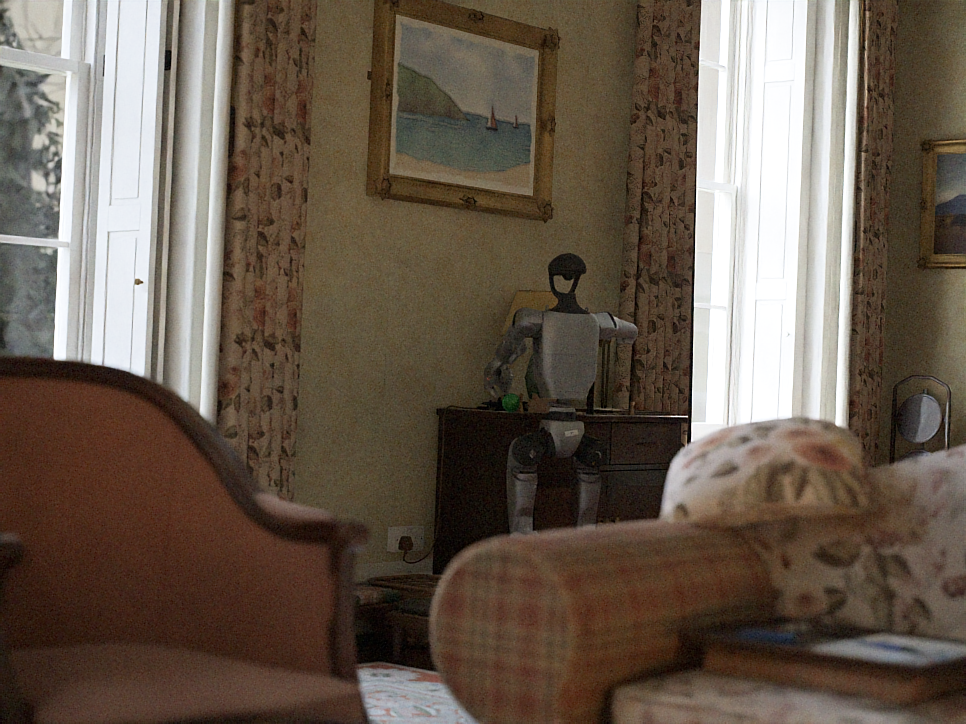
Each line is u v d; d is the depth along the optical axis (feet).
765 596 10.469
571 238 22.609
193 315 17.980
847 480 10.398
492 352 21.525
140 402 10.519
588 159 22.827
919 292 28.094
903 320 28.266
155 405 10.501
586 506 19.490
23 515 10.046
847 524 10.687
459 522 20.425
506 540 9.201
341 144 19.540
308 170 18.523
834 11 27.218
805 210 27.317
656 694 8.953
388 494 20.244
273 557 9.947
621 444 21.076
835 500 10.348
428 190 20.458
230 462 10.300
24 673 8.849
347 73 19.578
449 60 20.700
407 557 20.507
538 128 21.905
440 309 20.812
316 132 19.255
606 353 23.220
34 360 10.275
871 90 27.046
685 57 23.367
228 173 17.718
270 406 18.094
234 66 17.653
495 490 20.077
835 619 10.465
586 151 22.791
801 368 27.351
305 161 18.471
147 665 9.047
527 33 21.657
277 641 9.755
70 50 18.698
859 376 26.861
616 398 22.813
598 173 22.990
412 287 20.448
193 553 10.247
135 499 10.360
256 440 17.941
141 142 18.114
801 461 10.506
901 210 28.350
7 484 10.003
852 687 8.839
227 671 9.058
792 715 8.502
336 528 9.560
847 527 10.677
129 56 18.272
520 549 9.108
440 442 20.662
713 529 10.533
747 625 9.874
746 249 27.894
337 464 19.628
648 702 8.910
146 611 10.274
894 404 27.481
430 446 20.747
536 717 9.000
